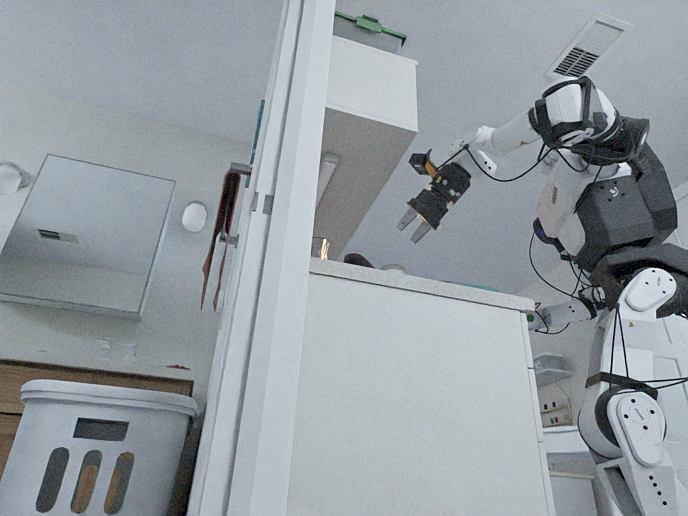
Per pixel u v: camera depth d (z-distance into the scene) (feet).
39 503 3.635
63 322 7.076
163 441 3.103
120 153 8.666
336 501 2.857
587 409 3.659
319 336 3.308
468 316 3.779
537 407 3.602
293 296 2.971
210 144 9.379
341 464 2.964
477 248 12.971
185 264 8.085
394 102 4.676
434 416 3.302
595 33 7.276
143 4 7.146
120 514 2.857
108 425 4.097
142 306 7.242
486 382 3.555
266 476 2.458
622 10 6.938
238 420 2.540
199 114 9.059
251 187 3.314
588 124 3.289
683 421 10.728
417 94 8.436
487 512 3.111
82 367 5.251
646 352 3.686
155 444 3.071
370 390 3.244
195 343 7.538
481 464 3.249
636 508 3.447
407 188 10.801
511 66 7.842
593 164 4.174
